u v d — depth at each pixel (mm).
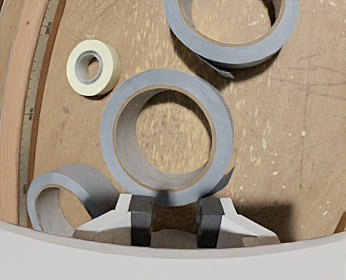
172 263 59
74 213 297
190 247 231
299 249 61
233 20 228
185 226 258
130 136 249
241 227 89
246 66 215
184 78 200
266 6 218
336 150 210
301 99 217
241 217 96
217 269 57
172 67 247
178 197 209
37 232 65
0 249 53
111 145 221
